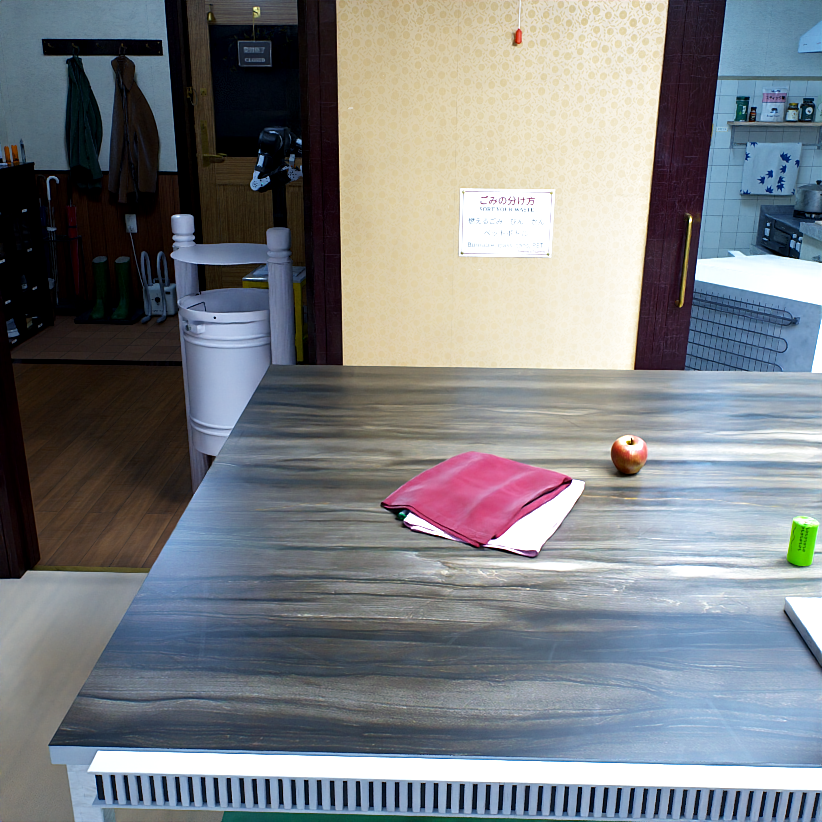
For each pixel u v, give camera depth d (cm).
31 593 280.6
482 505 137.3
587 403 189.5
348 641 108.8
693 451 165.4
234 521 138.0
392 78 235.5
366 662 105.0
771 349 285.9
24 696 234.0
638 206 244.2
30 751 215.0
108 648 107.2
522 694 99.7
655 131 237.7
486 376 206.2
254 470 156.0
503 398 192.1
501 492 140.4
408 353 260.1
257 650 107.0
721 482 152.7
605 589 120.4
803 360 279.7
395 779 88.0
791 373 210.0
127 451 387.4
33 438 400.5
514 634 110.5
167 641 108.6
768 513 141.9
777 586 121.4
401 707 97.5
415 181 244.0
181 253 295.2
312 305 269.9
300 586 120.5
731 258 321.0
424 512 137.7
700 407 187.7
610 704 98.2
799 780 88.2
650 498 146.7
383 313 256.5
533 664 104.8
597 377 206.1
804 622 110.1
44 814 196.7
